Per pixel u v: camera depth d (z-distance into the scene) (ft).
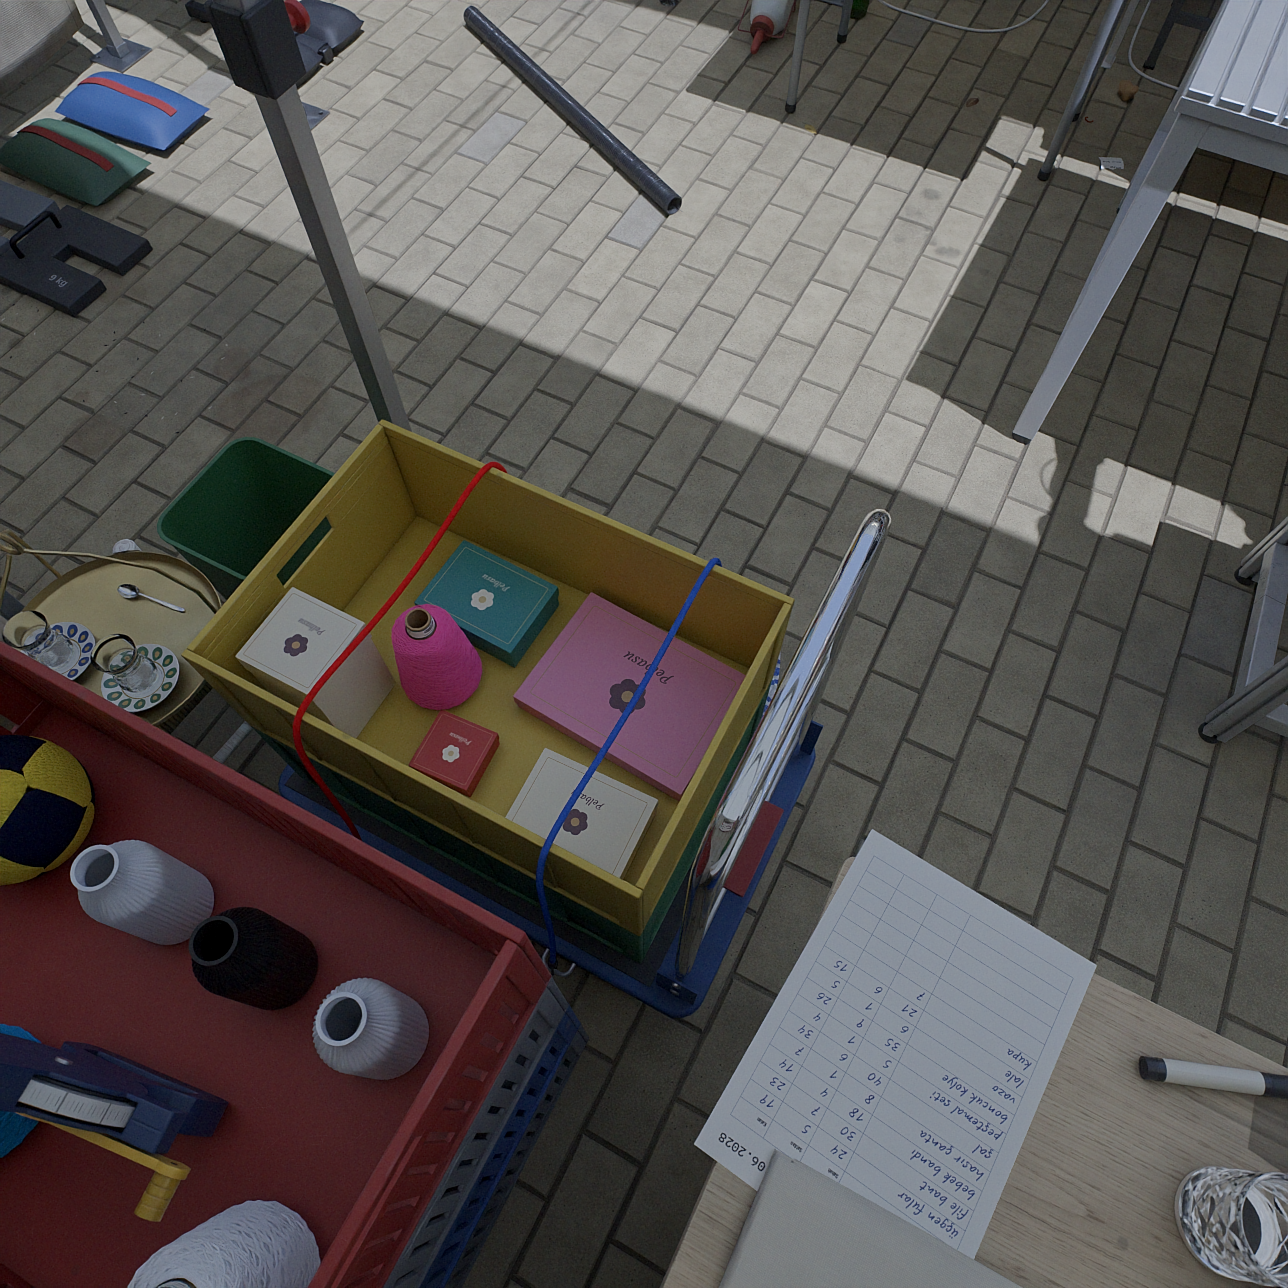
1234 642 5.678
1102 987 2.502
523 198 7.576
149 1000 2.706
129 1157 2.046
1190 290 7.108
